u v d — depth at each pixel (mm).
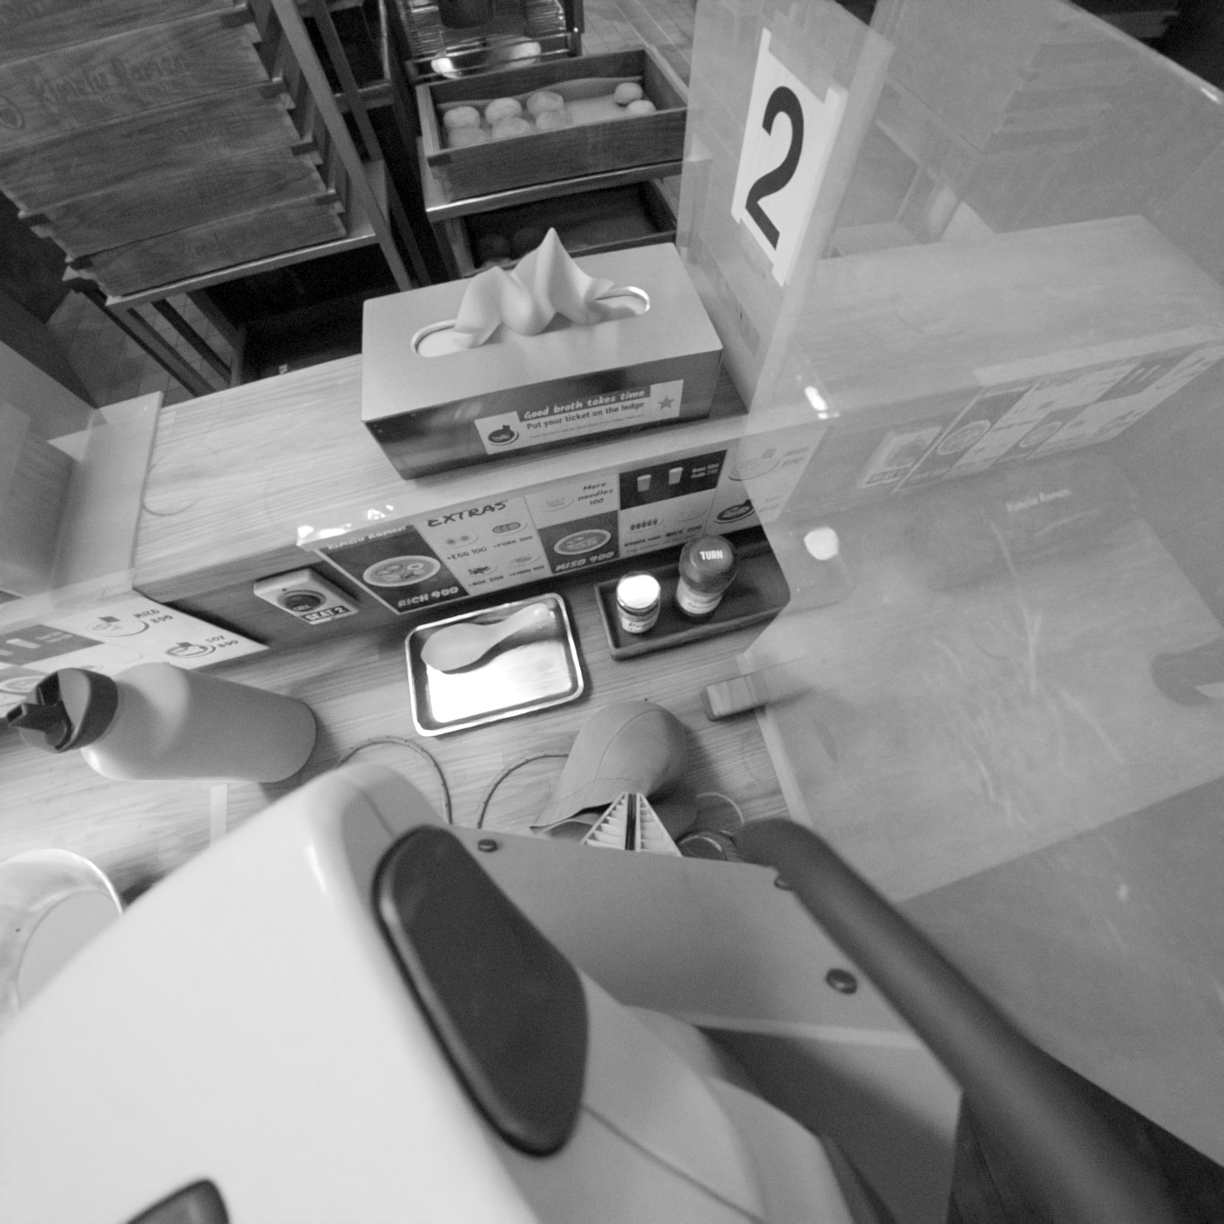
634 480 391
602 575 549
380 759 480
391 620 528
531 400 321
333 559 380
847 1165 52
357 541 367
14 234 2013
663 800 446
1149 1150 937
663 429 375
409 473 360
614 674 506
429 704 498
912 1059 80
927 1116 79
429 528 377
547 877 129
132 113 745
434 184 1051
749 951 104
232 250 983
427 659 501
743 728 480
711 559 417
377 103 1097
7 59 647
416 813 58
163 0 647
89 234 875
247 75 747
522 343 324
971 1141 966
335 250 1040
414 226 1386
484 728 489
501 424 335
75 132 743
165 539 356
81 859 385
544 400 324
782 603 522
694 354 315
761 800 454
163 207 876
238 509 363
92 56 673
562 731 486
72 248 886
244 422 398
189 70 721
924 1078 79
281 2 681
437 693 503
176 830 458
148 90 726
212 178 861
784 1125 55
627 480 388
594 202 1390
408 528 370
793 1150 52
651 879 134
